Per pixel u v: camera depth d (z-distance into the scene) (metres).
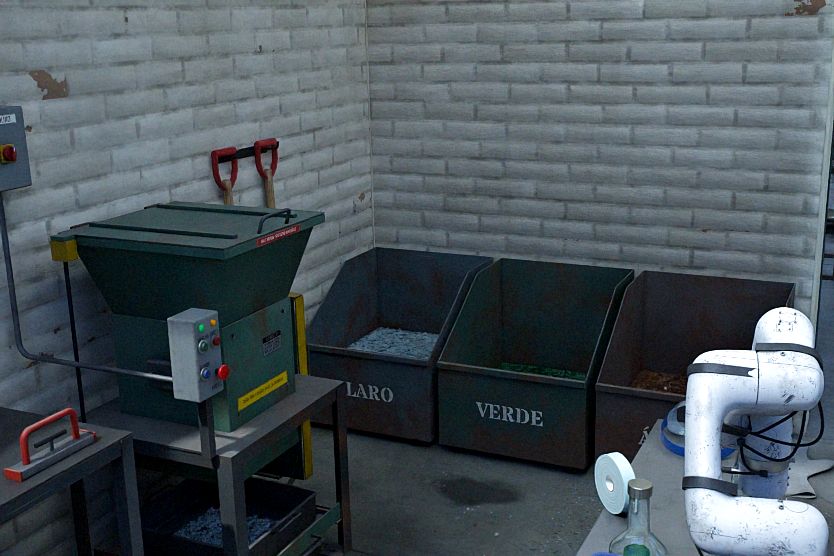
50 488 2.221
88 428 2.474
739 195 4.070
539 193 4.435
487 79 4.414
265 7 3.876
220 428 2.875
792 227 4.012
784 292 4.061
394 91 4.626
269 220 2.950
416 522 3.557
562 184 4.383
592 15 4.148
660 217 4.229
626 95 4.167
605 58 4.168
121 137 3.215
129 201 3.277
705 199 4.130
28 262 2.915
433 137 4.596
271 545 3.049
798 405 1.349
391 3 4.526
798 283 4.058
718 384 1.355
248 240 2.705
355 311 4.702
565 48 4.235
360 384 4.196
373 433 4.315
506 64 4.362
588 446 3.871
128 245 2.748
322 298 4.466
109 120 3.168
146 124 3.315
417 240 4.758
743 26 3.910
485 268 4.384
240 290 2.802
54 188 2.986
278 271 2.963
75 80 3.017
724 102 4.010
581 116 4.271
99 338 3.215
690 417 1.363
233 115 3.741
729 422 1.541
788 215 4.012
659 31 4.048
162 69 3.364
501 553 3.342
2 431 2.471
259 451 2.836
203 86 3.566
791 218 4.006
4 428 2.488
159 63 3.354
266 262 2.874
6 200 2.829
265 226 2.867
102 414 3.022
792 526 1.284
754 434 1.546
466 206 4.603
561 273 4.455
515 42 4.323
